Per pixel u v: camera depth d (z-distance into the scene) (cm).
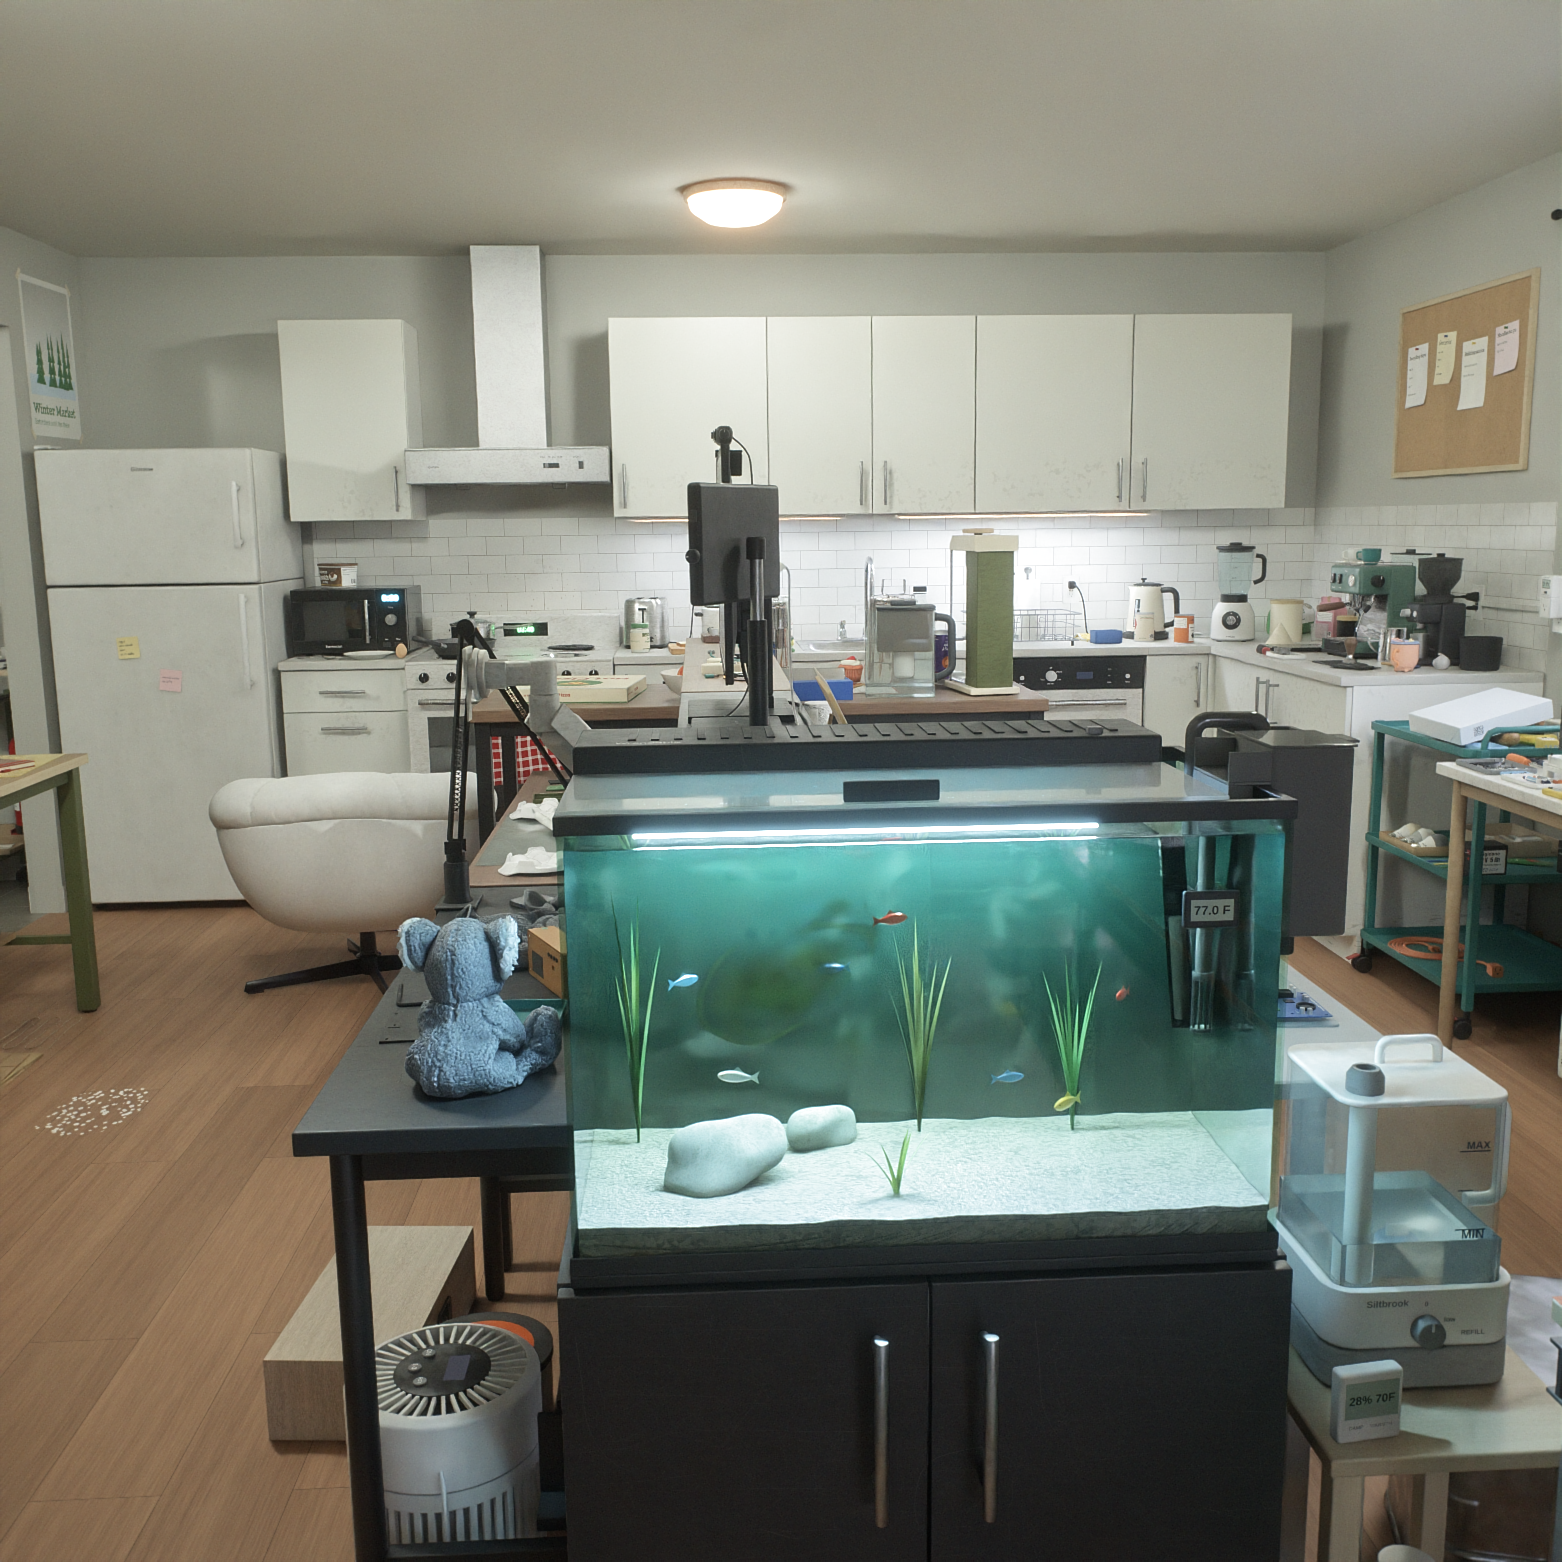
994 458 588.1
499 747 555.5
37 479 533.4
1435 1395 147.5
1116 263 610.4
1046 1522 134.7
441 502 611.7
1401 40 341.4
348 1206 165.9
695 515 159.7
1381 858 468.7
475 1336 196.9
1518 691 462.2
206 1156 342.6
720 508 163.7
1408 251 544.0
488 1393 184.0
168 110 384.6
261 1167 336.2
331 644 577.3
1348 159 455.2
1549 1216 304.5
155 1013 444.5
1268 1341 132.9
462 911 231.5
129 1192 324.5
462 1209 314.2
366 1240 168.1
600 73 358.1
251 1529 214.6
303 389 569.9
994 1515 129.5
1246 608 587.3
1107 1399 133.0
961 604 630.0
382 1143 162.0
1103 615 634.0
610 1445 131.2
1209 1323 132.3
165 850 557.5
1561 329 449.3
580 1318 129.1
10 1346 263.7
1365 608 510.9
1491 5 318.7
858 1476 133.0
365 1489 171.6
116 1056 408.6
